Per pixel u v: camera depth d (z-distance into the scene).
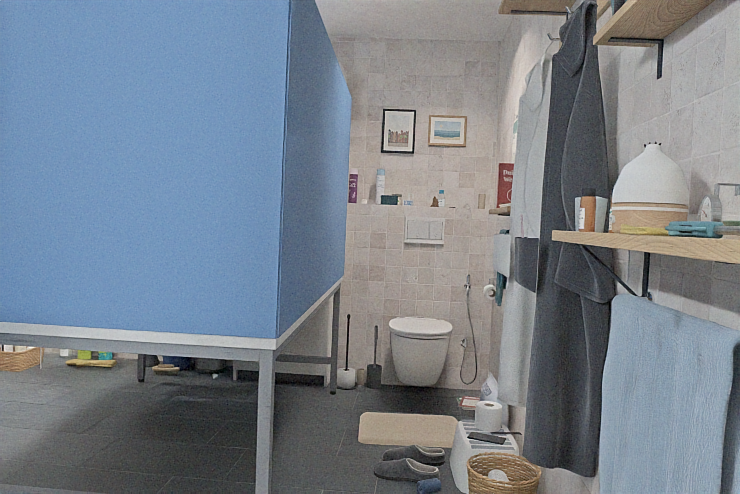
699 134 1.018
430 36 3.762
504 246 1.911
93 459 2.370
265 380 1.579
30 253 1.576
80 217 1.565
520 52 3.005
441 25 3.541
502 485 1.912
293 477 2.311
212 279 1.557
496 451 2.237
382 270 3.692
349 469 2.412
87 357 3.960
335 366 3.437
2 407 2.914
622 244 0.828
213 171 1.544
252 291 1.553
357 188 3.883
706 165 0.989
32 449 2.428
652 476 0.916
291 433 2.789
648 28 1.130
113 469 2.289
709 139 0.981
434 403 3.363
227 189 1.544
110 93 1.547
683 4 0.999
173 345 1.585
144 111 1.545
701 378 0.773
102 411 2.949
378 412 3.160
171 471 2.304
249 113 1.533
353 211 3.690
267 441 1.586
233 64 1.529
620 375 1.109
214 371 3.760
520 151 1.991
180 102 1.540
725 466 0.768
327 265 2.600
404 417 3.037
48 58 1.550
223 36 1.527
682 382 0.832
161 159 1.549
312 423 2.941
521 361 1.956
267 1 1.518
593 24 1.442
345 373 3.566
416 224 3.647
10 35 1.552
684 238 0.634
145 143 1.549
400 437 2.749
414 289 3.681
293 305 1.771
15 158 1.566
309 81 1.867
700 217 0.865
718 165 0.948
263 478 1.591
